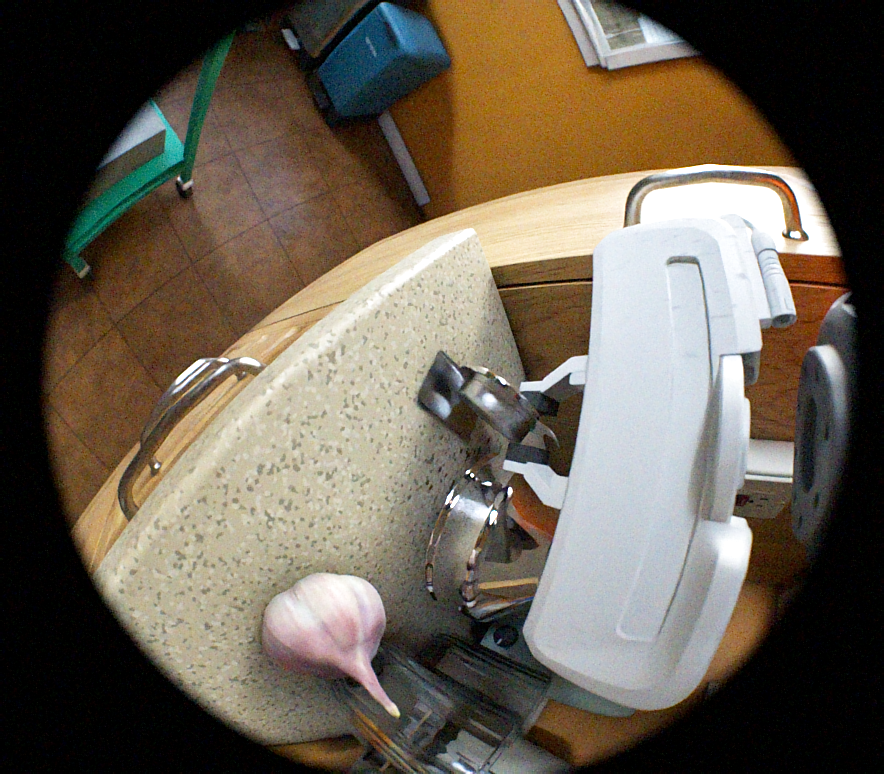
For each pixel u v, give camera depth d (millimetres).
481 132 941
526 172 990
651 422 86
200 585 67
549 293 202
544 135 839
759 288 67
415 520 162
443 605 182
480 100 832
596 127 718
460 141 1010
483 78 753
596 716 243
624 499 84
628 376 98
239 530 84
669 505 72
